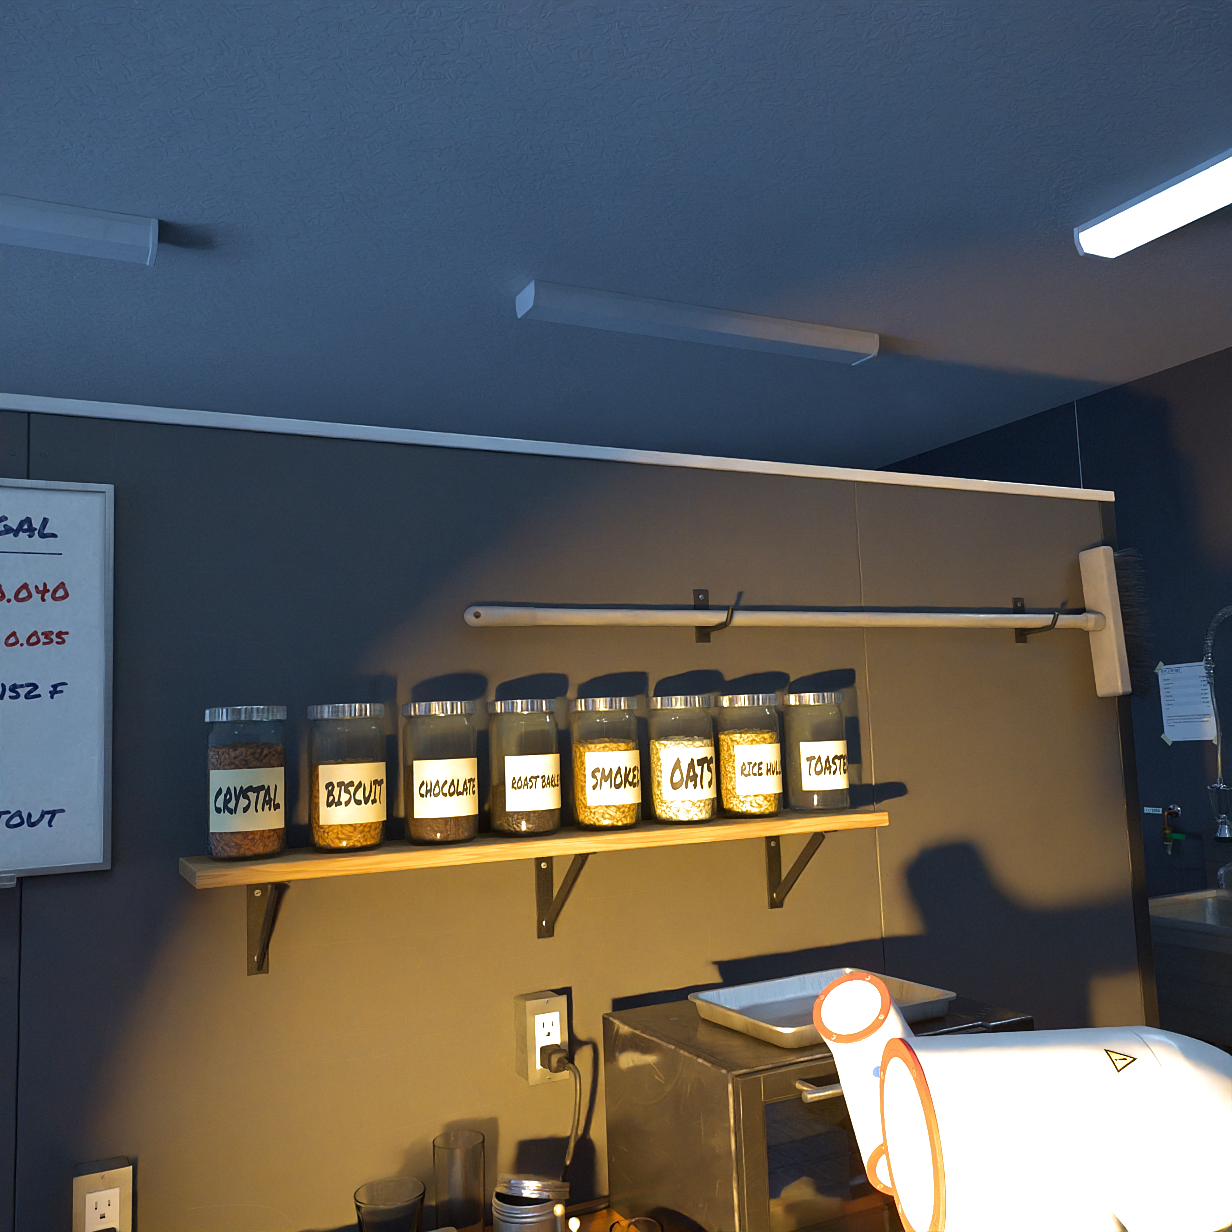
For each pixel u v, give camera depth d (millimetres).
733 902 1692
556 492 1635
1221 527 4032
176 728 1370
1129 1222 624
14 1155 1249
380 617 1498
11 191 2573
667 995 1626
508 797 1429
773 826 1537
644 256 3048
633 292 3294
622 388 4208
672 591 1704
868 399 4477
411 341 3627
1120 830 2076
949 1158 617
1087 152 2584
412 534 1530
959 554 1973
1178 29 2135
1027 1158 618
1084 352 4005
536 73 2190
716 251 3034
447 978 1485
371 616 1493
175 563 1390
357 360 3788
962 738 1930
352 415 4421
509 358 3826
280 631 1438
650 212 2791
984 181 2702
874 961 1796
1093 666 2057
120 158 2447
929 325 3667
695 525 1735
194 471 1412
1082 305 3545
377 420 4503
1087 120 2445
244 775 1275
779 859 1730
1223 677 4018
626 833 1438
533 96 2267
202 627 1396
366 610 1490
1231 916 3865
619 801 1476
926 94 2317
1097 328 3762
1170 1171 620
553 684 1599
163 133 2354
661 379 4118
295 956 1403
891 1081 700
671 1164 1326
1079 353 4014
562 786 1588
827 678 1816
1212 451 4067
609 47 2116
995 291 3399
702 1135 1265
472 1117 1480
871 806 1828
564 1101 1539
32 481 1315
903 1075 674
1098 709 2085
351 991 1428
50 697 1301
